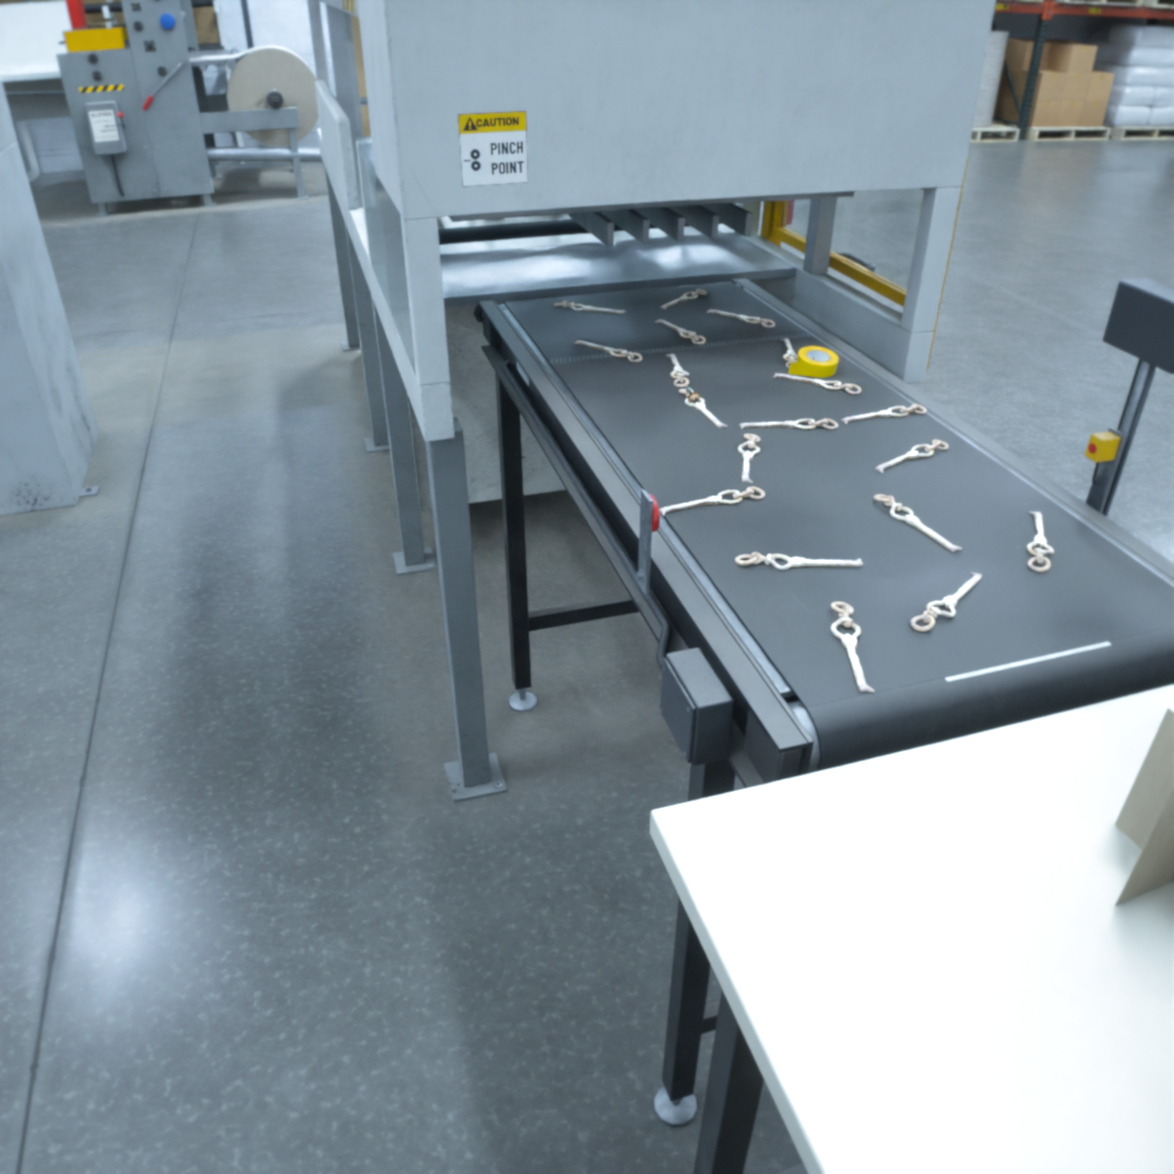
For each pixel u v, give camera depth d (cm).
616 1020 162.7
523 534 204.0
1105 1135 55.8
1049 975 65.3
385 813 202.6
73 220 678.6
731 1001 66.1
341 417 375.1
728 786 106.7
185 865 190.4
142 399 392.7
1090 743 84.8
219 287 526.8
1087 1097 57.9
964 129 154.6
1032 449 351.1
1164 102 1018.7
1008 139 978.5
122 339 456.2
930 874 72.9
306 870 189.7
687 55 136.3
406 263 142.9
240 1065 155.3
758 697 89.9
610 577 278.8
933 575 106.6
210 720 227.0
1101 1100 57.7
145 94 651.3
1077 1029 61.8
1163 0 975.4
